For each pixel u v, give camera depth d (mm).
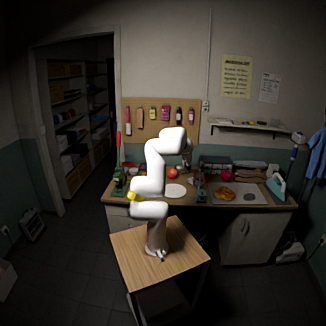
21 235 1830
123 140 1749
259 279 1555
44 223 2150
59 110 2603
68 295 1355
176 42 1362
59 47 2322
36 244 1824
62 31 1337
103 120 3766
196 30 1307
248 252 1544
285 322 1099
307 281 1425
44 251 1758
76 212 2413
